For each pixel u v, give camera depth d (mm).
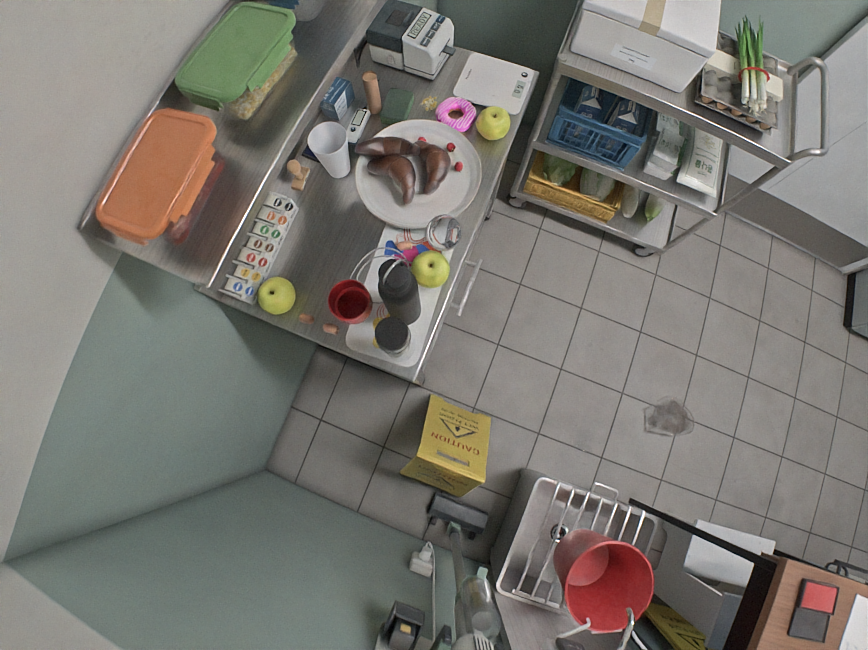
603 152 1315
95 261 543
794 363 1676
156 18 462
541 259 1783
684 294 1746
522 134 1908
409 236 901
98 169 488
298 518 1286
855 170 1222
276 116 550
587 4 849
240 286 830
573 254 1786
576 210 1652
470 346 1713
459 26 1505
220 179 532
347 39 577
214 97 475
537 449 1629
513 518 1372
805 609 714
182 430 942
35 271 447
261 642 642
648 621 1448
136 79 482
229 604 708
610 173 1312
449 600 1119
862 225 1426
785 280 1754
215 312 916
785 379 1663
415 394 1678
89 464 654
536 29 1388
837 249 1633
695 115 942
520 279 1767
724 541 985
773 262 1773
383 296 664
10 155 360
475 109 969
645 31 850
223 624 643
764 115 912
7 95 332
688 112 944
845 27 884
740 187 1619
